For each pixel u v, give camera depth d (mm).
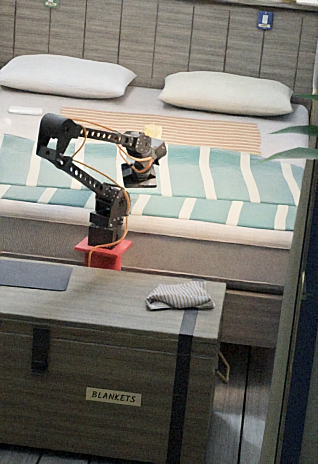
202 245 4175
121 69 5821
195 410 3655
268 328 4209
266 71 5948
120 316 3666
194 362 3607
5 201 4235
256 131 5383
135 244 4200
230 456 3862
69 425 3717
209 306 3768
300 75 5936
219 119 5536
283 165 4875
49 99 5621
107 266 4069
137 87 5991
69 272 3949
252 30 5893
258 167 4836
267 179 4712
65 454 3790
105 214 4112
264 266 4174
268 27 5864
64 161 3866
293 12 5845
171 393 3646
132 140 4044
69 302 3733
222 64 5961
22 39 6030
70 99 5653
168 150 4843
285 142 5262
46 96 5670
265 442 2277
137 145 4047
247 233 4160
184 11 5900
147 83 6030
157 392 3650
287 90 5773
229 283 4209
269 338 4220
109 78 5637
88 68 5682
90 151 4821
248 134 5324
